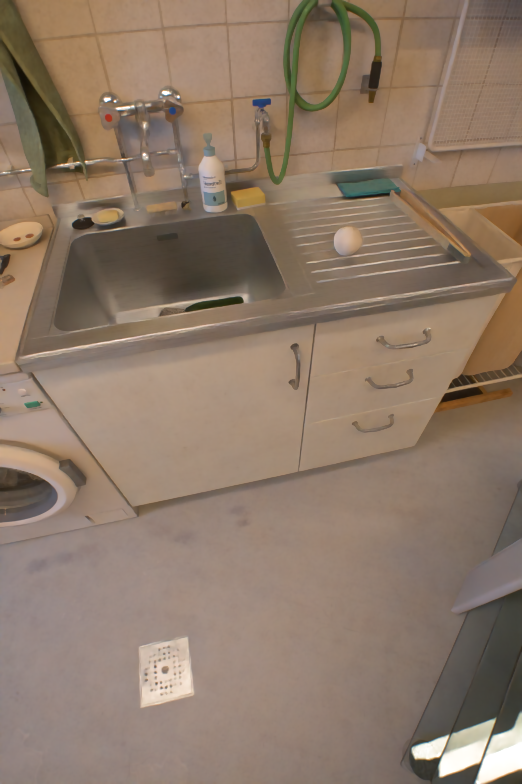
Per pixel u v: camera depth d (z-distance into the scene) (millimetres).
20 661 1128
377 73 937
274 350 874
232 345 832
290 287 833
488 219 1350
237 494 1475
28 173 988
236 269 1197
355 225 1018
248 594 1245
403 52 961
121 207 1098
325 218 1047
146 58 863
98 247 1050
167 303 1232
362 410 1165
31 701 1063
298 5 836
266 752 987
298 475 1521
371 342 928
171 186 1100
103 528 1397
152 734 1015
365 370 1010
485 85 1061
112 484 1185
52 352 716
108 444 1010
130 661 1128
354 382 1041
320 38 904
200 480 1281
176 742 1003
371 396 1115
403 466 1534
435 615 1189
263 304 797
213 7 818
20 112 843
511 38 979
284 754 983
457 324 948
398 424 1288
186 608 1222
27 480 1259
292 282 845
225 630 1179
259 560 1315
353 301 791
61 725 1027
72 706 1056
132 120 953
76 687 1086
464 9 881
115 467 1104
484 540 1335
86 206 1073
